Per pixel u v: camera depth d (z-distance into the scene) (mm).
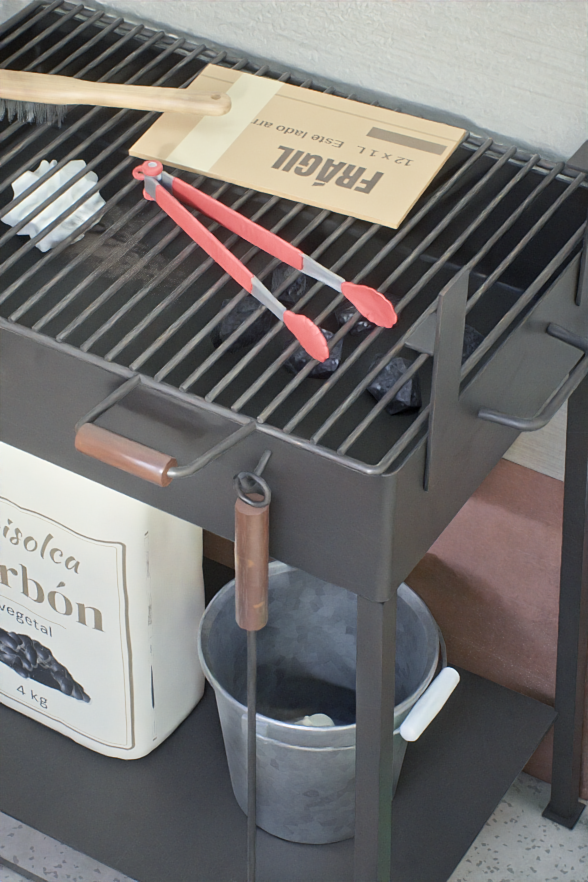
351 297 1643
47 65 2046
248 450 1590
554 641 2196
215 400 1784
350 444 1538
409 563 1625
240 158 1793
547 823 2289
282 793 2002
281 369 1815
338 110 1849
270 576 2060
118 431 1657
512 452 2077
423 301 1887
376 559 1585
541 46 1793
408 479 1557
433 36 1845
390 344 1841
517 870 2242
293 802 2007
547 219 1744
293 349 1616
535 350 1713
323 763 1956
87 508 1914
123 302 1881
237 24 1952
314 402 1570
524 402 1736
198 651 1974
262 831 2070
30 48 1935
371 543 1577
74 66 2028
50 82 1819
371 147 1807
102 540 1933
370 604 1622
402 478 1545
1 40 1987
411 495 1575
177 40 1943
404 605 2039
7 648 2115
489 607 2219
